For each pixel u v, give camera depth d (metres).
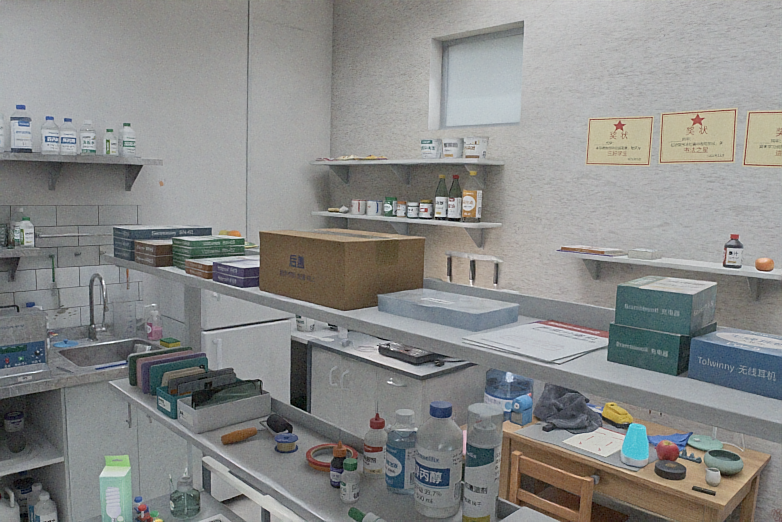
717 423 0.519
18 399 2.871
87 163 3.003
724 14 2.321
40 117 2.830
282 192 3.825
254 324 3.159
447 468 0.929
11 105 2.739
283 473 1.077
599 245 2.758
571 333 0.773
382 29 3.639
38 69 2.801
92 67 2.969
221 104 3.475
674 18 2.457
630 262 2.455
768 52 2.222
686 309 0.598
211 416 1.251
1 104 2.710
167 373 1.428
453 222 3.091
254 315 3.138
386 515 0.947
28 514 2.593
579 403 2.568
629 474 2.118
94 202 3.046
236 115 3.548
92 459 2.565
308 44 3.842
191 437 1.224
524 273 3.049
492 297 0.933
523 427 2.527
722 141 2.360
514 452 2.424
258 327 3.162
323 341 3.369
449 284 0.991
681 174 2.483
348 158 3.701
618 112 2.655
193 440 1.218
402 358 3.013
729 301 2.380
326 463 1.087
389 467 1.010
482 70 3.292
